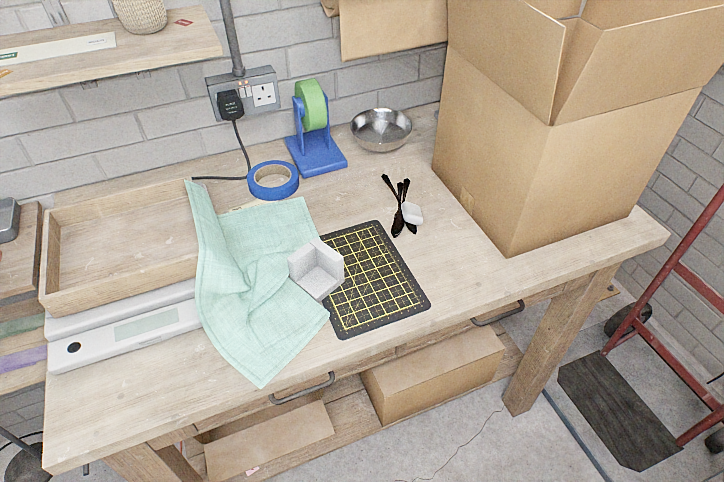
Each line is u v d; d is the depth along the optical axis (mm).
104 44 760
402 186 1034
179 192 922
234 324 781
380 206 995
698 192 1542
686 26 604
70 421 687
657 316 1846
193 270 789
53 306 726
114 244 845
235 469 1170
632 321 1516
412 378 1266
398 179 1055
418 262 889
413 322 799
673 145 1576
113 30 801
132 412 696
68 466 665
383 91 1188
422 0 867
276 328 789
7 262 896
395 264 883
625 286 1956
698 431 1386
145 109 986
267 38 983
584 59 952
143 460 809
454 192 1007
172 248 838
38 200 1032
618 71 626
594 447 1479
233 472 1164
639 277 1874
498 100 772
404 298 829
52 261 786
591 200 863
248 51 987
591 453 1471
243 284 801
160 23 781
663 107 749
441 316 806
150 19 766
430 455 1513
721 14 613
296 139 1125
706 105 1438
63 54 737
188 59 755
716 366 1667
